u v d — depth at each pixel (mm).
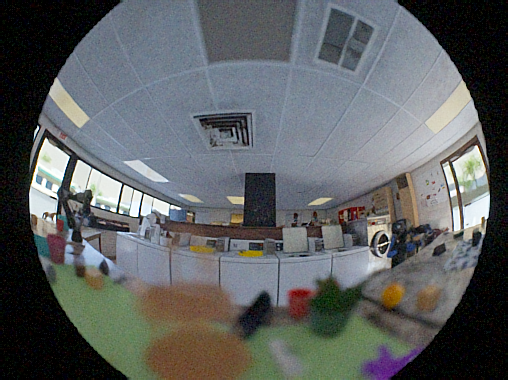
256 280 1318
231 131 1734
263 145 1635
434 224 1040
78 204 962
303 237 1994
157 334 145
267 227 2128
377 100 744
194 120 1137
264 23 383
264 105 1045
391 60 338
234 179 2764
